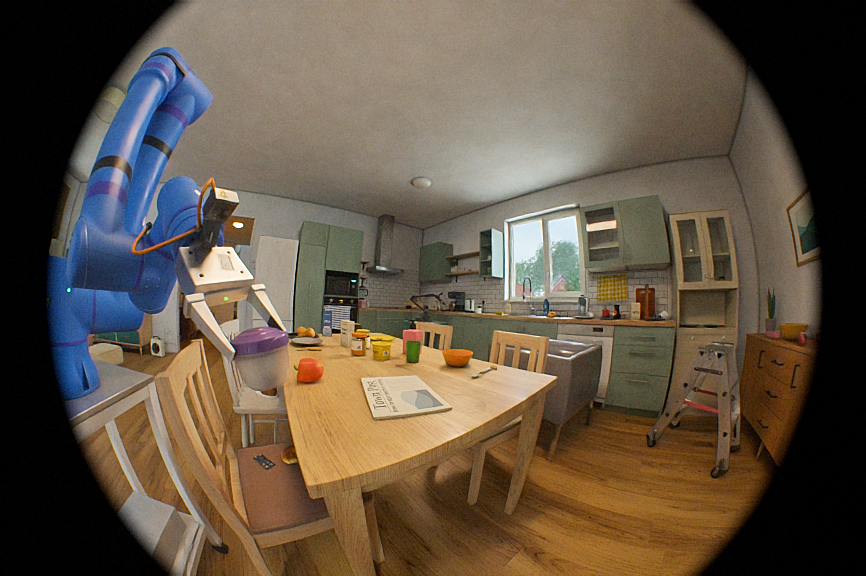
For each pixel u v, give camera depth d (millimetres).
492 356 1364
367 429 399
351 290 3421
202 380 407
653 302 1616
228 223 3940
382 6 598
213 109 987
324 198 3386
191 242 196
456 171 2663
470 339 3016
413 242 4931
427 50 980
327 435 351
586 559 319
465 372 858
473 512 739
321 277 3108
